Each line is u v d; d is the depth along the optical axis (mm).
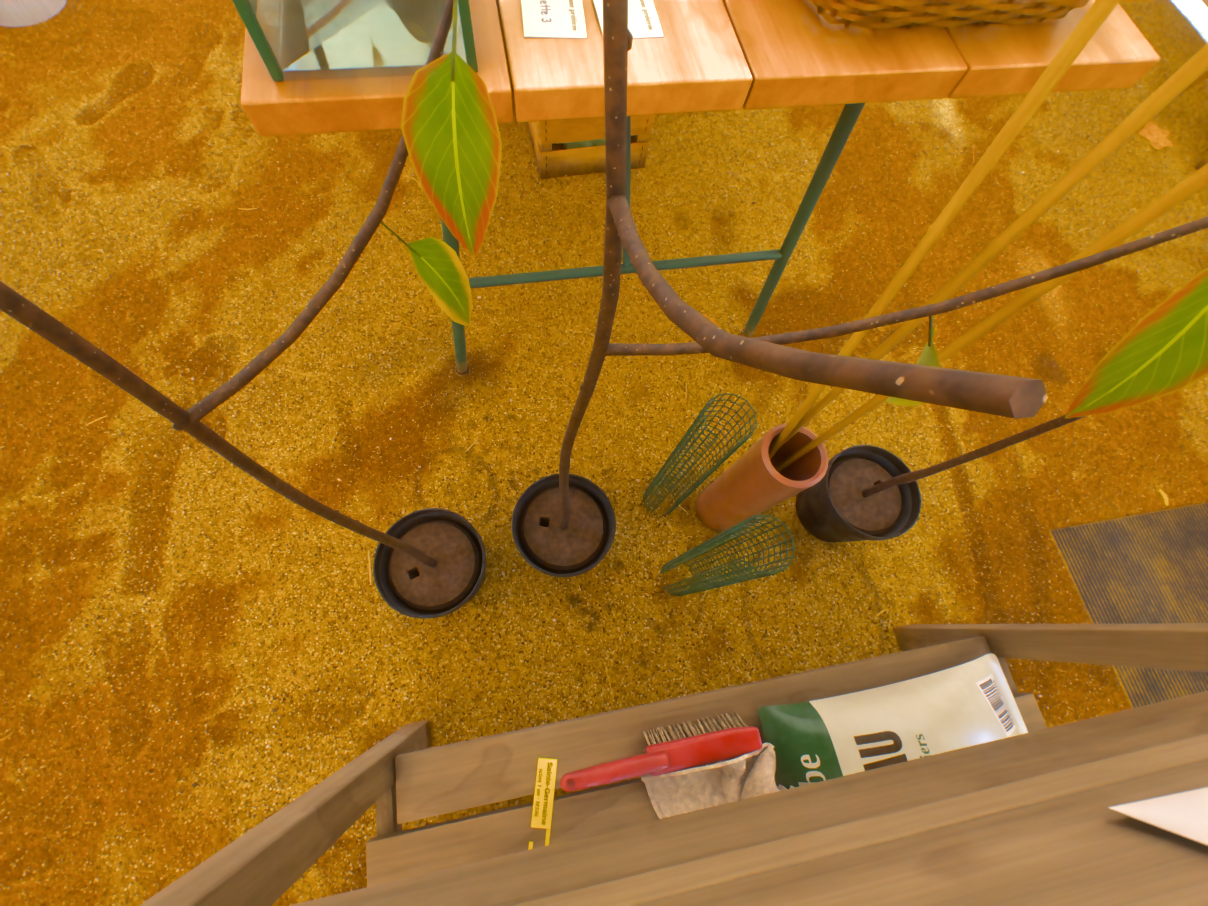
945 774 311
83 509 981
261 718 886
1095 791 206
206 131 1314
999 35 441
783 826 282
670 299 132
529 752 699
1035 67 433
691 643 979
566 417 1118
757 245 1320
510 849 661
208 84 1369
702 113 1468
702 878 194
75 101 1316
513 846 662
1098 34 452
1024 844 179
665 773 652
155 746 861
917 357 1239
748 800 325
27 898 784
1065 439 1191
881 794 300
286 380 1100
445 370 1135
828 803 300
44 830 813
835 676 761
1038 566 1082
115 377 224
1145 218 331
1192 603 1079
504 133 1387
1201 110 1639
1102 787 209
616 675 950
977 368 1241
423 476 1051
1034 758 311
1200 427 1230
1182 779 204
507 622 968
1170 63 1711
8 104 1297
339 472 1041
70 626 912
